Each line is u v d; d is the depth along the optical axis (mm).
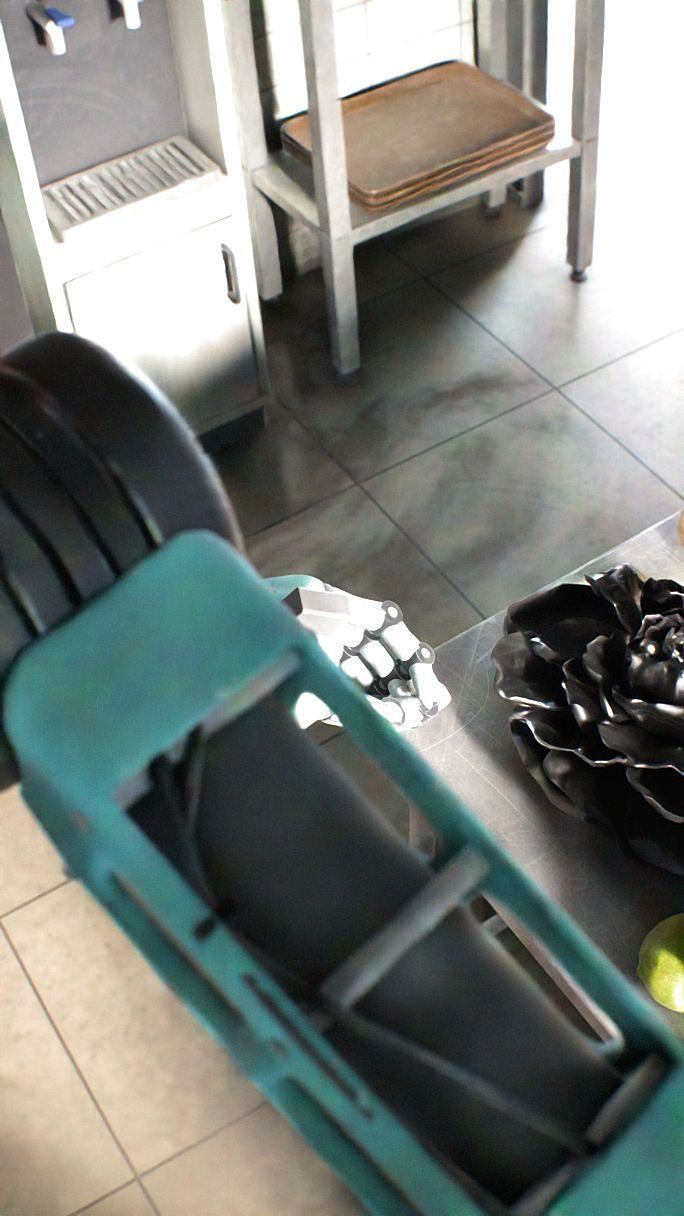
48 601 339
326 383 2384
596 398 2313
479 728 995
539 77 2504
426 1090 332
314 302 2541
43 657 334
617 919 887
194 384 2145
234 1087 1574
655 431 2251
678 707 874
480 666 1032
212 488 363
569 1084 336
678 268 2544
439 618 2020
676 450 2218
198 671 343
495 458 2232
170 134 1988
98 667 337
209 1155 1521
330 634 705
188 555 354
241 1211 1476
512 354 2403
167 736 335
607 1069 350
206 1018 368
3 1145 1540
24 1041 1626
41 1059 1610
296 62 2288
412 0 2327
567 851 924
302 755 357
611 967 344
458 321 2475
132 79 1894
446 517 2153
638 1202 315
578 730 920
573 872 913
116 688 336
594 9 2116
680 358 2370
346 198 2104
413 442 2270
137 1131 1544
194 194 1921
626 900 896
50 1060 1608
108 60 1854
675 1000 808
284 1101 364
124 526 349
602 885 905
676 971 805
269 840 342
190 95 1922
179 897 324
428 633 2003
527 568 2072
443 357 2410
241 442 2300
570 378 2351
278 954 341
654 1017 340
